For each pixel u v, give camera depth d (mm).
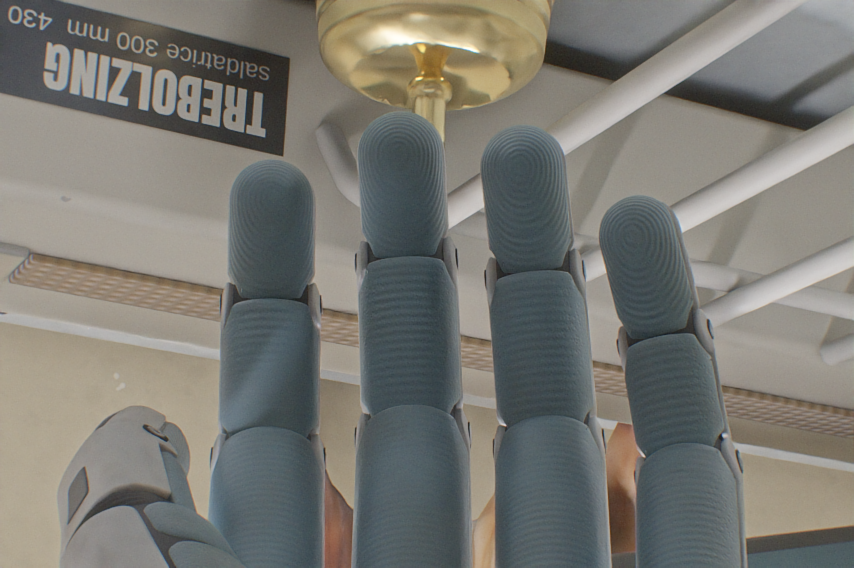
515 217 312
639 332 298
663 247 296
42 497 712
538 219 312
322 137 431
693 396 293
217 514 298
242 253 319
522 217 312
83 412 728
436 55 378
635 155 473
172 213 415
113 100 415
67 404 726
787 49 479
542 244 313
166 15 426
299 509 297
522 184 311
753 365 489
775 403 512
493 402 780
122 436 287
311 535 295
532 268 313
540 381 307
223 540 252
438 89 381
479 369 494
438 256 324
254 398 311
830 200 497
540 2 380
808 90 500
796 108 510
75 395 728
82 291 449
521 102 462
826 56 482
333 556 711
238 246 319
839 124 354
